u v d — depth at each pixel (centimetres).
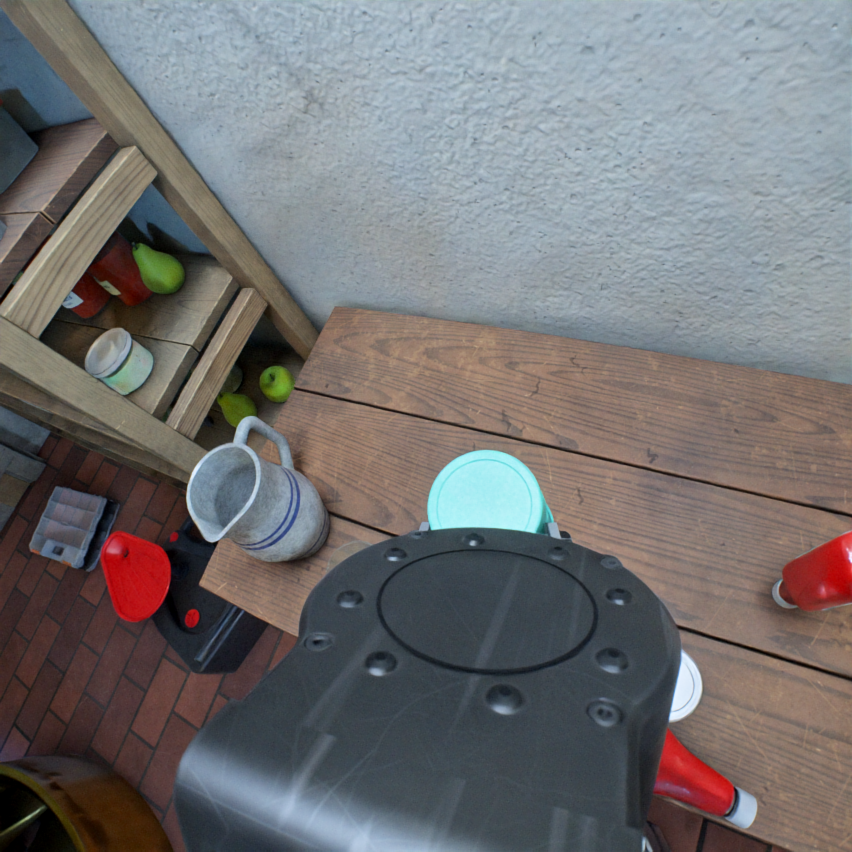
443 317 78.5
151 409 71.4
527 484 27.4
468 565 8.9
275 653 142.2
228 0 41.2
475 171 50.2
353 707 5.6
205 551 145.1
